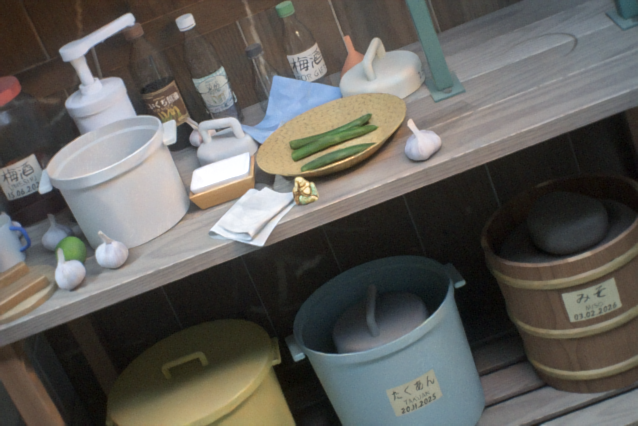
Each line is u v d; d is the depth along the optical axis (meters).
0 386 2.528
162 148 2.307
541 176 2.864
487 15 2.677
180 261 2.192
